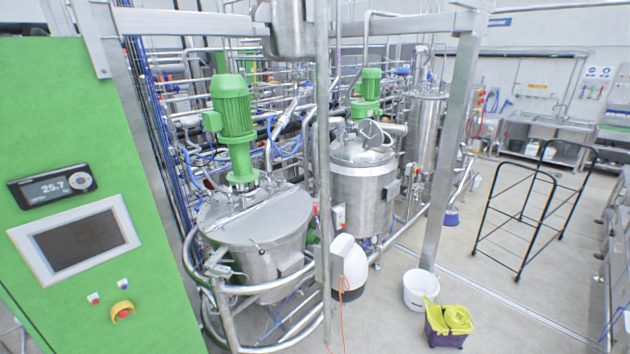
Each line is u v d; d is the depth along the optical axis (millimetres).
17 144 750
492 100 6113
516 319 2364
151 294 1175
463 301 2554
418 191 3335
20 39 698
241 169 1705
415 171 2935
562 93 5216
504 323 2333
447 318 2062
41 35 1655
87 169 867
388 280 2814
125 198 995
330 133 2727
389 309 2498
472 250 3072
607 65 4659
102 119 878
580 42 4806
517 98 5765
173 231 1737
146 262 1119
